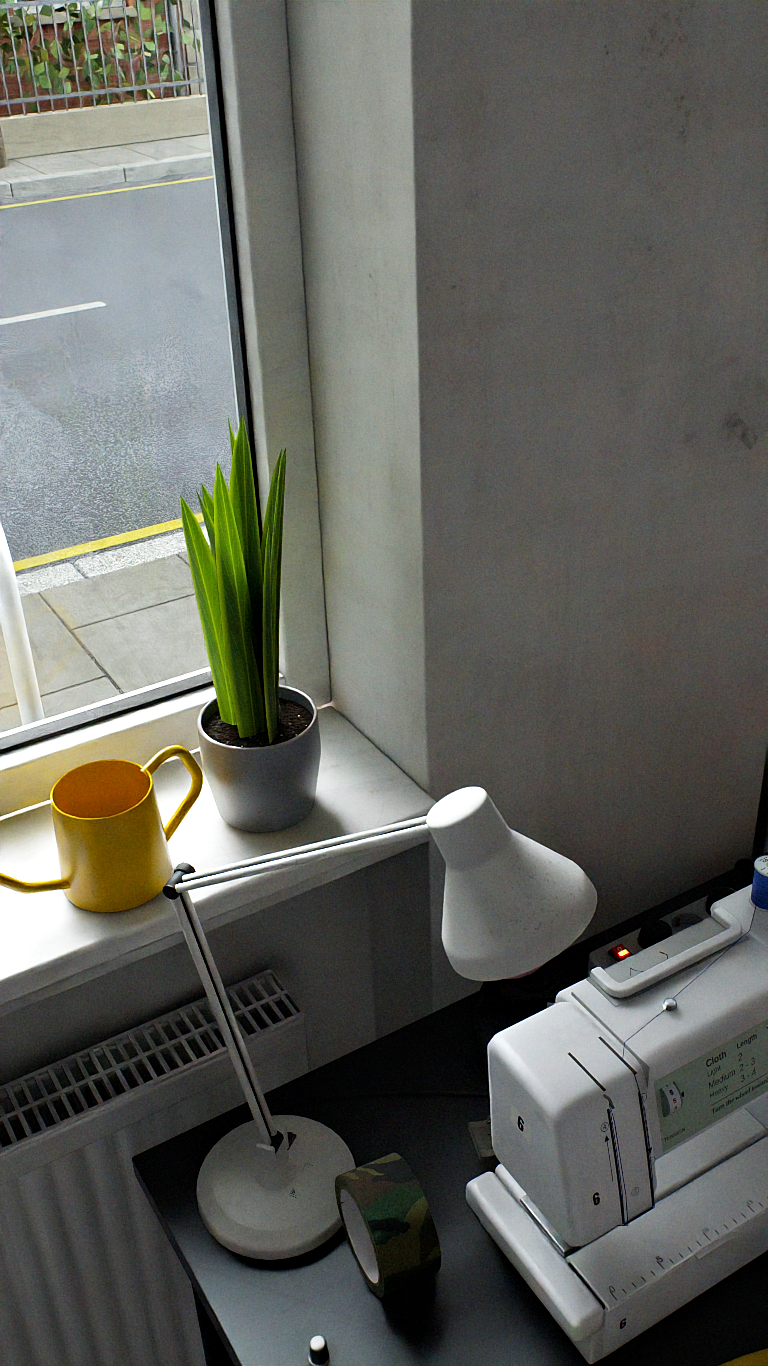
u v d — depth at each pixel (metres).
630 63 1.086
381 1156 1.276
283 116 1.159
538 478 1.232
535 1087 0.984
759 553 1.450
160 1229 1.459
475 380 1.144
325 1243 1.196
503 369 1.155
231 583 1.150
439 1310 1.136
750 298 1.274
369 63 1.036
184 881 1.070
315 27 1.090
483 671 1.305
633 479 1.298
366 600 1.331
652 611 1.399
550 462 1.231
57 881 1.185
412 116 1.007
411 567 1.225
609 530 1.311
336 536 1.347
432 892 1.411
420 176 1.030
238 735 1.259
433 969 1.469
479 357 1.136
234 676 1.214
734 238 1.229
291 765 1.242
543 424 1.206
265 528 1.173
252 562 1.198
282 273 1.224
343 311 1.193
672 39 1.097
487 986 1.335
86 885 1.179
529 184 1.086
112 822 1.147
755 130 1.186
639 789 1.523
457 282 1.091
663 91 1.115
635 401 1.254
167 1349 1.559
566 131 1.082
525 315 1.142
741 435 1.351
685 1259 1.074
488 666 1.306
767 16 1.138
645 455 1.292
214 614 1.210
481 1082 1.350
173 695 1.403
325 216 1.169
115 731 1.352
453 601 1.244
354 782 1.353
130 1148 1.373
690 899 1.578
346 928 1.573
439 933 1.447
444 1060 1.377
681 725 1.511
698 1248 1.082
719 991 1.061
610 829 1.527
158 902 1.204
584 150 1.099
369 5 1.012
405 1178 1.129
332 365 1.243
